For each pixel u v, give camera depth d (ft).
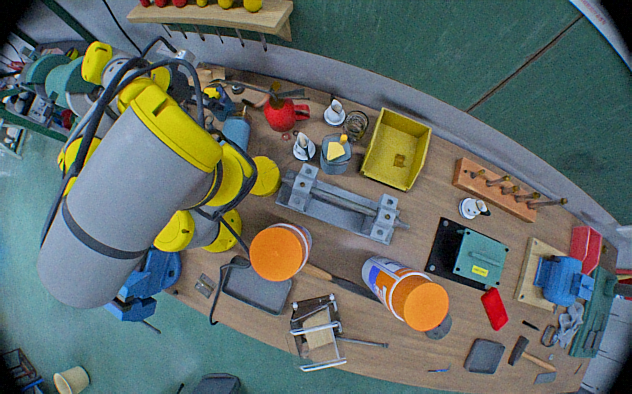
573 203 1.512
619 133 0.574
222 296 1.611
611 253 1.576
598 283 1.432
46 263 0.284
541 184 1.590
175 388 3.882
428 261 1.608
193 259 1.648
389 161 1.715
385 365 1.529
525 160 1.438
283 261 0.855
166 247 0.994
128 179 0.326
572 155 0.959
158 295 4.177
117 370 3.892
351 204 1.305
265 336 1.571
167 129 0.336
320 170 1.726
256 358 4.015
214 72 1.731
